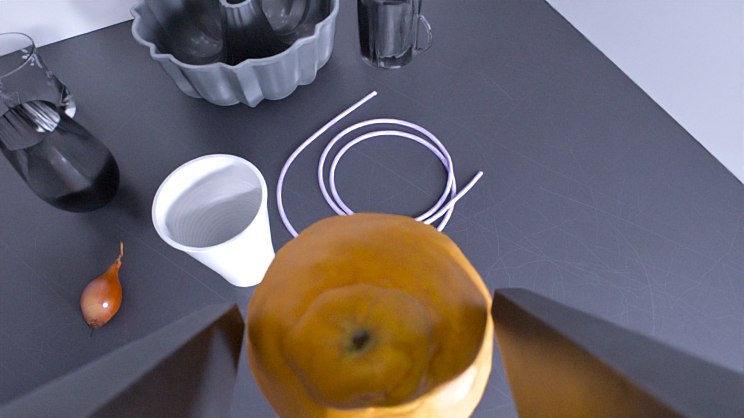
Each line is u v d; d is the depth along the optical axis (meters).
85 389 0.058
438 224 0.484
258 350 0.104
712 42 0.472
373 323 0.084
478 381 0.106
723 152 0.506
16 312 0.448
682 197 0.492
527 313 0.085
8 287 0.462
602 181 0.506
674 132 0.539
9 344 0.431
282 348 0.098
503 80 0.592
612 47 0.594
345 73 0.608
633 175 0.509
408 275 0.099
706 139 0.520
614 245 0.465
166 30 0.596
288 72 0.517
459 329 0.099
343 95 0.587
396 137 0.548
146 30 0.541
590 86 0.582
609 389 0.056
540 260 0.459
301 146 0.539
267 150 0.544
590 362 0.061
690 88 0.514
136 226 0.495
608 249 0.463
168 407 0.070
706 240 0.465
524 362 0.089
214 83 0.507
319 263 0.103
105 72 0.625
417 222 0.125
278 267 0.113
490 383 0.400
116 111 0.586
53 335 0.435
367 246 0.104
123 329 0.436
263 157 0.539
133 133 0.565
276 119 0.569
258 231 0.370
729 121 0.487
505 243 0.470
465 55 0.619
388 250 0.104
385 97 0.583
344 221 0.117
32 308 0.450
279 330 0.099
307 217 0.494
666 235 0.469
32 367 0.419
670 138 0.534
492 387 0.398
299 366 0.087
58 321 0.442
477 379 0.104
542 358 0.079
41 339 0.433
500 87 0.585
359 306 0.086
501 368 0.406
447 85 0.590
